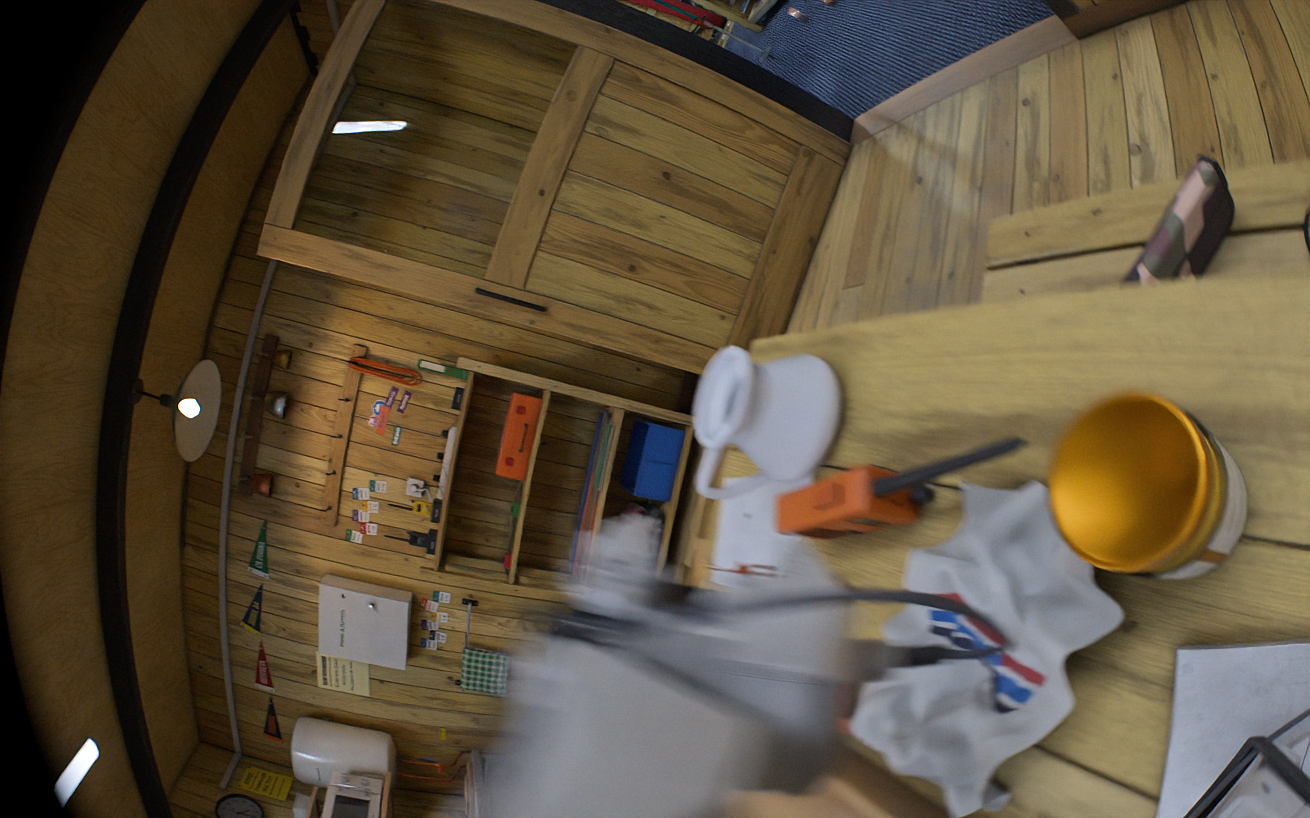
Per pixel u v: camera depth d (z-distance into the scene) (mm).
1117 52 1004
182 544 1481
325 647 1809
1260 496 190
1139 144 957
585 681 71
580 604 121
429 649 2211
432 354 2180
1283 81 615
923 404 408
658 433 2455
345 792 1478
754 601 91
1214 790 117
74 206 435
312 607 1889
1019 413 331
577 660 76
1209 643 195
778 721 96
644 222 1797
